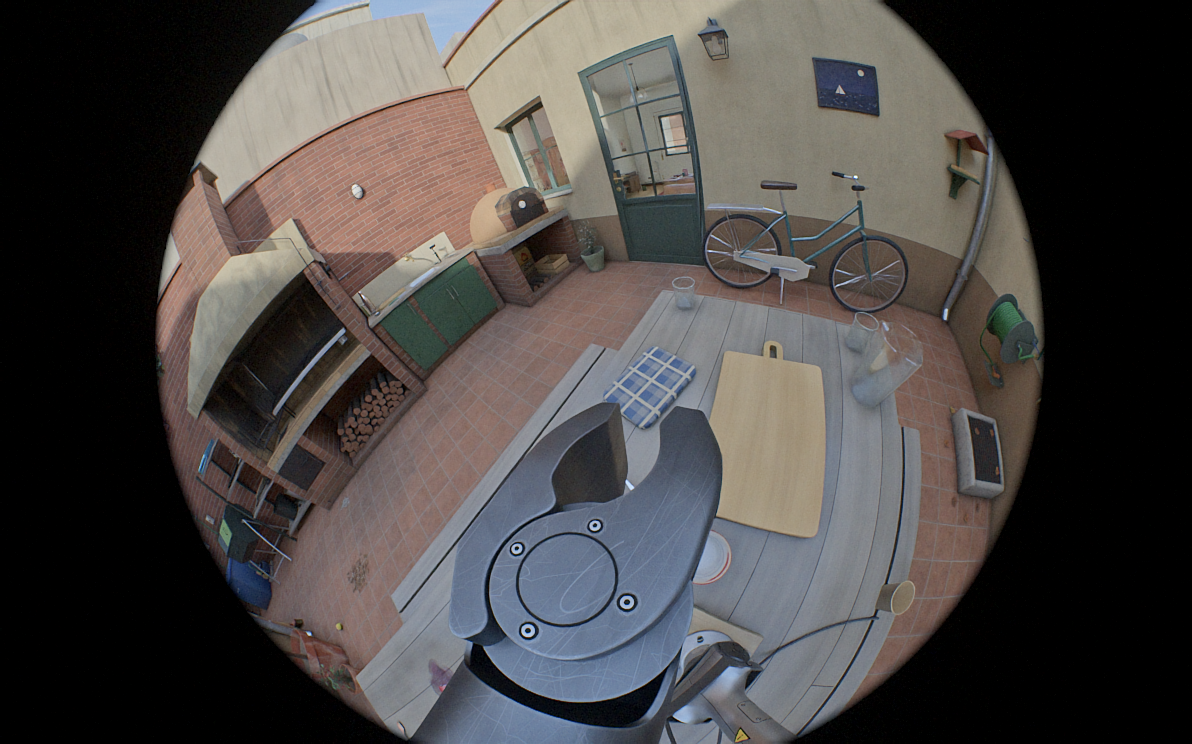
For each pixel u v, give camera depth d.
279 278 0.803
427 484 1.310
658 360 0.623
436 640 0.205
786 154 1.159
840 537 0.215
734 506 0.327
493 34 1.187
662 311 0.797
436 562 0.570
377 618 0.520
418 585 0.491
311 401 1.155
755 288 1.858
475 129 2.283
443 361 2.429
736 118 1.178
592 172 2.209
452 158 2.232
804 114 0.863
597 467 0.111
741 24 0.573
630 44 1.040
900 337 0.992
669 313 0.779
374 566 0.825
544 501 0.066
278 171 0.669
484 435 1.529
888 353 0.978
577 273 3.019
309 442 1.117
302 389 1.371
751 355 0.540
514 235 2.271
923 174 0.475
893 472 0.229
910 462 0.342
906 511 0.259
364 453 1.593
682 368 0.582
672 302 0.818
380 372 1.999
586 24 0.973
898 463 0.232
